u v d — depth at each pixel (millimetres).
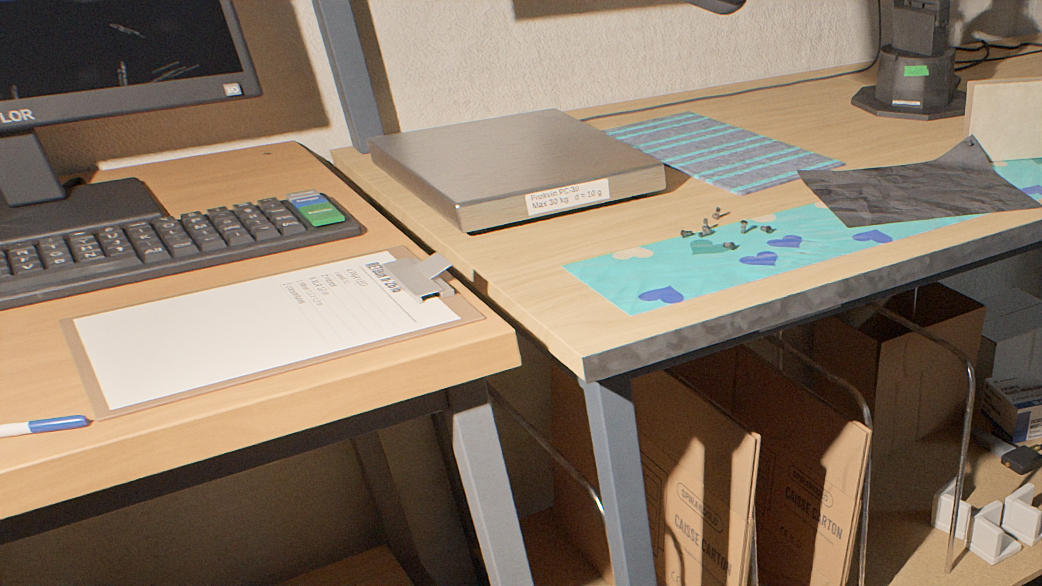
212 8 1098
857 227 1197
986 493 2019
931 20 1535
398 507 1690
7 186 1088
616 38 1581
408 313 936
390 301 955
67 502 794
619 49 1593
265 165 1276
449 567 1918
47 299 945
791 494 1628
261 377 837
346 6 1277
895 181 1332
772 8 1722
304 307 941
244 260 1035
